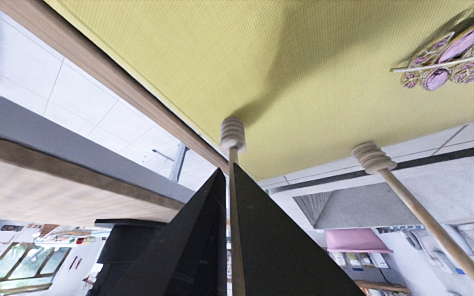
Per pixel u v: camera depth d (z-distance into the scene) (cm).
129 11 5.4
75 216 26.4
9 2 5.2
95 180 13.3
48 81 91.8
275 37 6.1
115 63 7.2
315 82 7.7
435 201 46.9
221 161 14.8
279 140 11.9
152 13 5.5
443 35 5.4
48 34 6.0
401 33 5.9
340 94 8.3
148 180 18.7
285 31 5.9
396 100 8.6
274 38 6.1
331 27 5.8
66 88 95.8
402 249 105.3
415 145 12.5
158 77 7.5
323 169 16.5
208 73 7.3
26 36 72.1
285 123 10.3
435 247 70.8
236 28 5.8
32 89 96.7
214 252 5.0
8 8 5.4
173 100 8.7
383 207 61.4
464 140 11.8
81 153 13.1
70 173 11.9
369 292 126.5
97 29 5.9
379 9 5.3
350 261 138.6
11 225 381.2
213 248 5.1
